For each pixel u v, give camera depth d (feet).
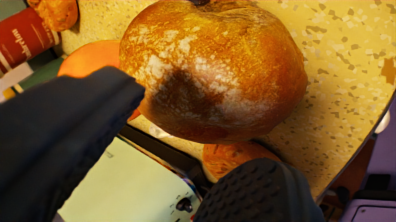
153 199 0.853
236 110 0.274
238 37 0.252
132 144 1.066
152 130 0.838
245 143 0.570
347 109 0.341
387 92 0.268
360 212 0.703
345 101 0.333
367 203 0.724
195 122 0.331
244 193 0.180
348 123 0.358
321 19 0.265
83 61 0.446
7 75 1.099
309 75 0.347
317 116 0.398
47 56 1.209
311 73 0.342
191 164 0.923
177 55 0.264
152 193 0.864
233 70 0.252
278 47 0.256
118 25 0.583
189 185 0.942
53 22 0.642
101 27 0.649
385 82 0.261
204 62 0.256
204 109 0.281
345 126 0.367
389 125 1.128
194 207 1.066
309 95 0.376
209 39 0.253
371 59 0.255
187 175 0.911
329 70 0.315
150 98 0.305
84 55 0.453
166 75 0.276
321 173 0.509
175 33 0.267
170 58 0.268
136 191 0.863
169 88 0.281
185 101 0.281
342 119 0.362
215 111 0.279
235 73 0.252
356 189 4.570
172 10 0.294
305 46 0.314
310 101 0.384
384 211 0.623
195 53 0.256
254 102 0.268
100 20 0.621
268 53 0.253
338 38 0.268
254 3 0.311
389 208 0.617
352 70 0.288
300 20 0.287
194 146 0.886
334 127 0.387
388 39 0.217
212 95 0.265
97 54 0.453
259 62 0.252
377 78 0.266
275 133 0.516
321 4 0.248
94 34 0.713
